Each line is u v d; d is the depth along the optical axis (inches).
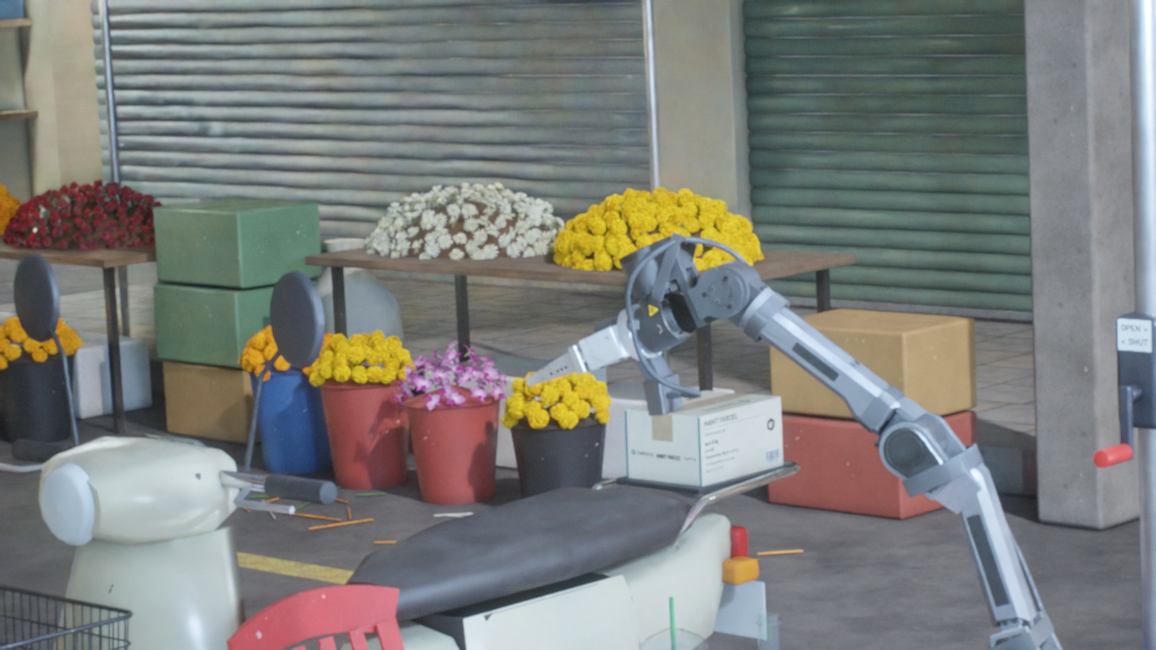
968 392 338.55
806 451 339.44
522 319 477.36
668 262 133.43
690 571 192.85
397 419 365.04
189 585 162.66
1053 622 281.49
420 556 180.88
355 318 401.74
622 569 189.72
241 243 396.96
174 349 408.90
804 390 340.15
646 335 134.62
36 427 410.26
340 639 288.35
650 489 356.60
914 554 313.87
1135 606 286.30
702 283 132.80
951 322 336.02
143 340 436.71
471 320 479.13
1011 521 328.24
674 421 196.18
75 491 160.91
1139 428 154.75
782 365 341.93
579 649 183.64
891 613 288.13
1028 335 432.97
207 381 405.70
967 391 338.40
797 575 306.57
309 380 376.24
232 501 165.14
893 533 324.90
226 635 161.80
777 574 307.48
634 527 187.45
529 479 342.57
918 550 315.72
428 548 182.37
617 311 481.54
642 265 132.97
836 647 275.87
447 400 351.72
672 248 133.30
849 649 274.90
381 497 359.75
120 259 410.90
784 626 284.94
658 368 135.62
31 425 410.18
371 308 402.18
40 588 317.95
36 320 173.59
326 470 379.68
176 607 162.39
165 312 409.34
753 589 201.78
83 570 163.79
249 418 400.59
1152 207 152.64
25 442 175.37
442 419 350.60
